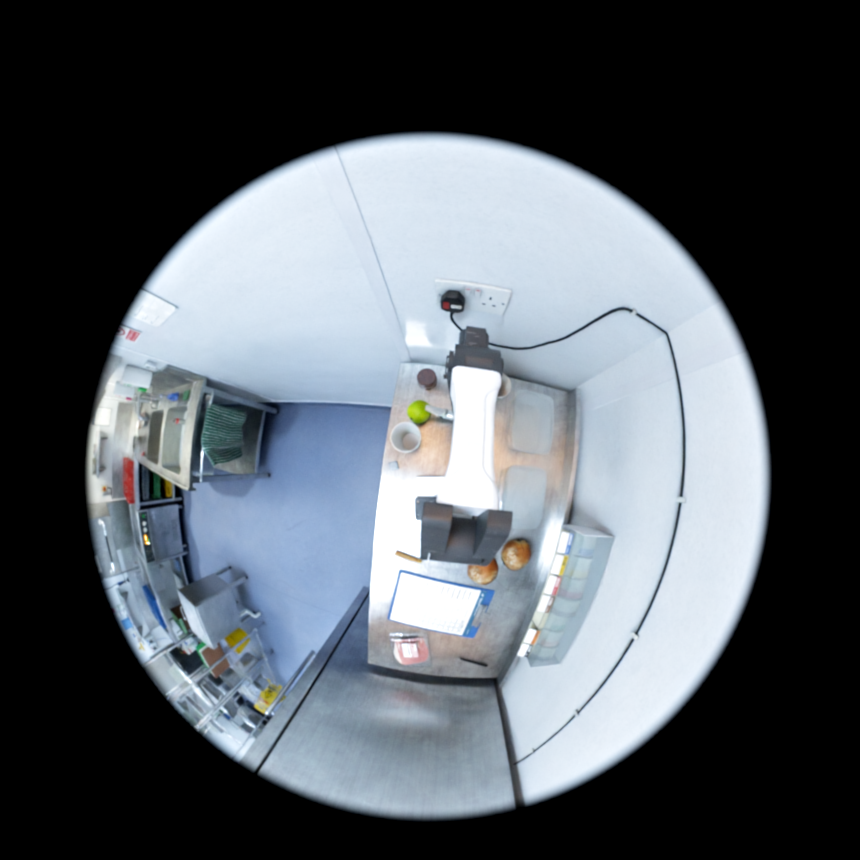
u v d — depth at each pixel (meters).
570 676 0.351
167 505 1.484
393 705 0.556
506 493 0.680
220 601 1.269
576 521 0.591
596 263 0.164
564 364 0.530
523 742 0.321
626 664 0.207
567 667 0.384
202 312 0.277
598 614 0.370
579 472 0.615
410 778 0.216
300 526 1.661
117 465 0.768
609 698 0.188
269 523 1.686
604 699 0.198
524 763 0.231
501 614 0.697
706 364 0.123
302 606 1.704
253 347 0.577
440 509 0.219
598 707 0.196
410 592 0.709
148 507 1.160
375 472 1.599
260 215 0.094
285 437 1.641
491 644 0.704
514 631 0.696
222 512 1.737
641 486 0.335
